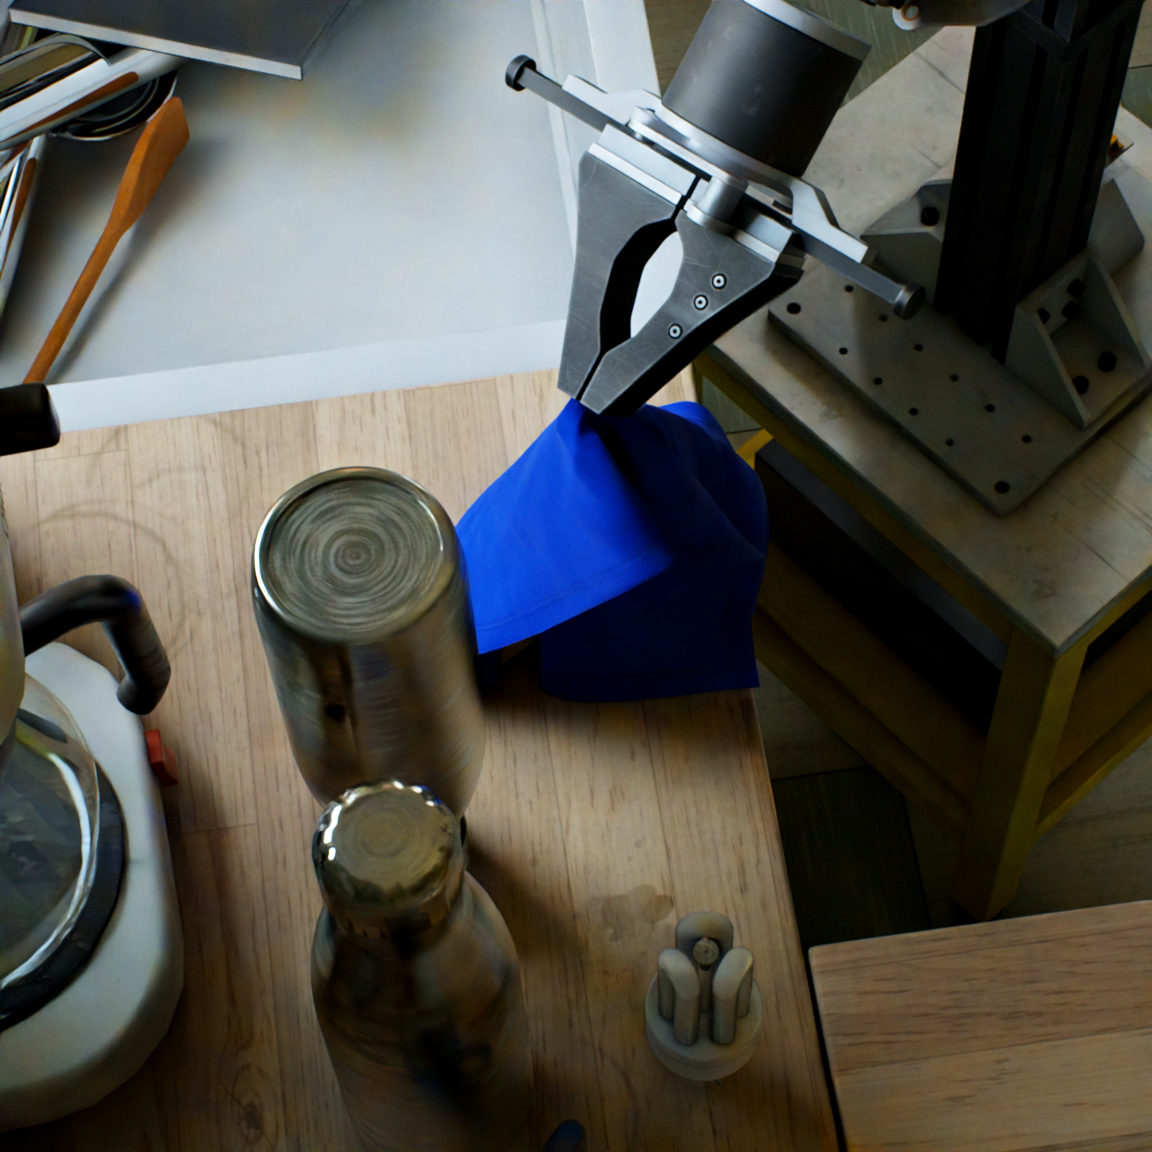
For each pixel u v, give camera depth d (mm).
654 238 1019
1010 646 1710
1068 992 1105
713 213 979
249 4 1544
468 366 1257
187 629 1189
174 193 1584
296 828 1146
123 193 1545
